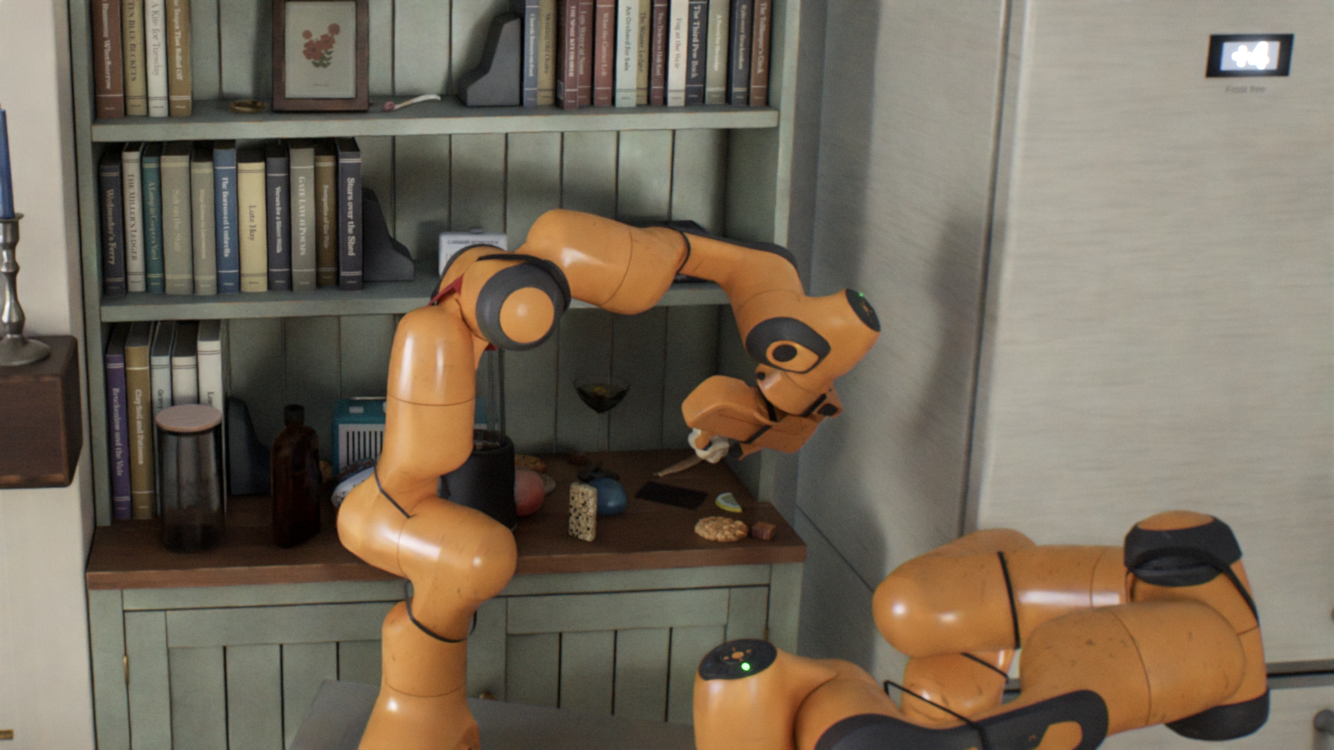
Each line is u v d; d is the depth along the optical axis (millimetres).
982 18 1930
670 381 2579
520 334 1736
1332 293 1923
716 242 1954
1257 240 1899
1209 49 1837
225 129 2200
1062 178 1864
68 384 1975
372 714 1915
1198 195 1880
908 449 2182
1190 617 1295
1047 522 1972
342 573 2188
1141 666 1269
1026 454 1947
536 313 1731
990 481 1954
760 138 2330
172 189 2271
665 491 2416
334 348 2529
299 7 2278
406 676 1863
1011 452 1945
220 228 2286
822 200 2495
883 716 1224
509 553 1791
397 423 1810
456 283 1808
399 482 1828
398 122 2213
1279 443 1967
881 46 2244
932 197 2087
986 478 1955
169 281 2304
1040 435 1942
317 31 2277
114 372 2290
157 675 2221
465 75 2391
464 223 2493
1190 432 1955
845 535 2426
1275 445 1968
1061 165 1860
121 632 2202
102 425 2285
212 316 2263
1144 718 1276
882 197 2255
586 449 2598
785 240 2284
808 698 1297
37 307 2084
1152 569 1366
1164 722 1291
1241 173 1877
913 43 2135
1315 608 2029
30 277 2073
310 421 2556
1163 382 1936
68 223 2100
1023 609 1582
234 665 2234
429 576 1804
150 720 2238
